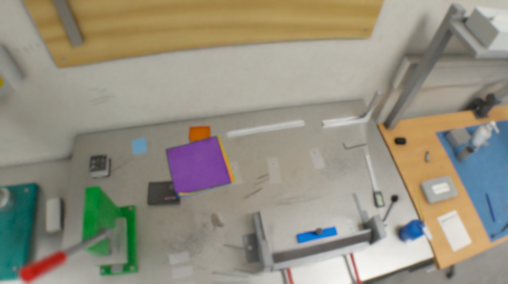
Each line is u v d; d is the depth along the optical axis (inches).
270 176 40.35
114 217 31.48
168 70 36.13
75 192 36.34
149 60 34.10
